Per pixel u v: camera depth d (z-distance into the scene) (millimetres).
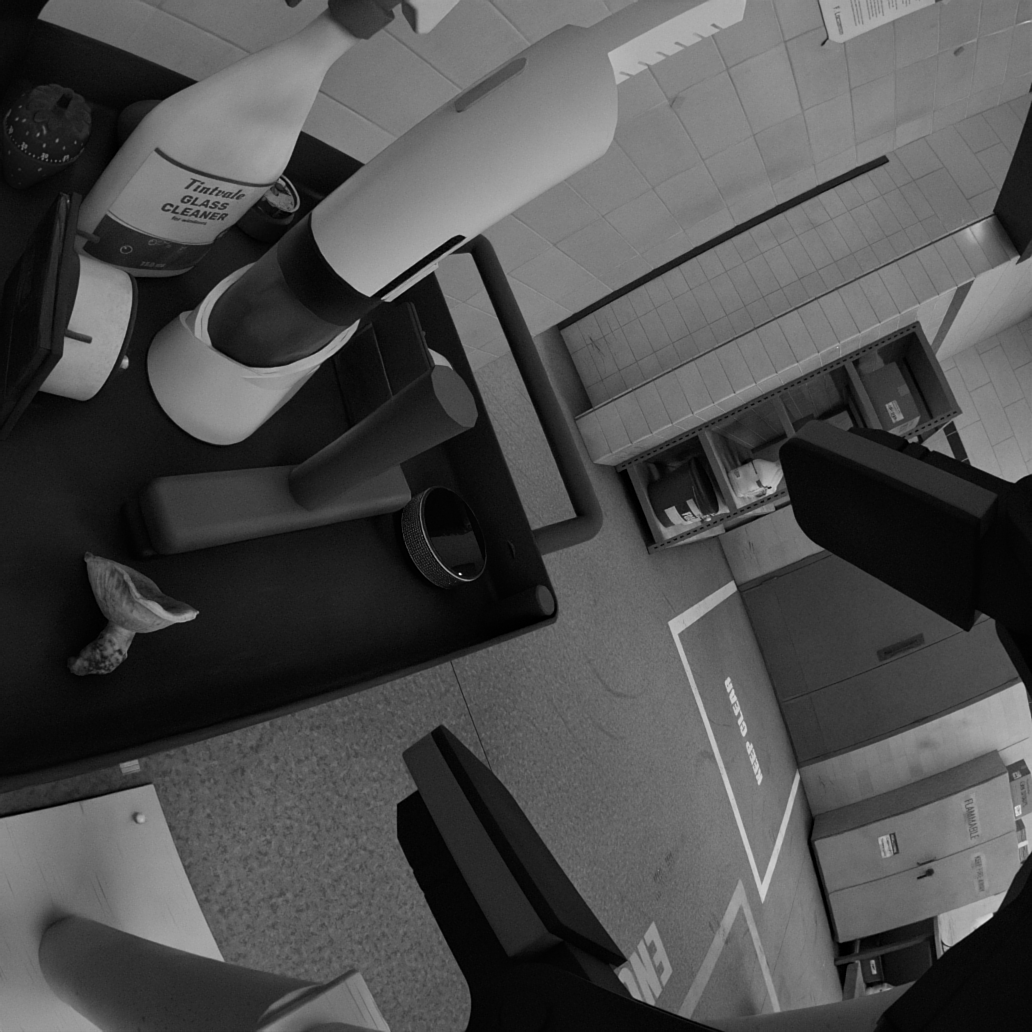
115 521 294
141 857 814
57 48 284
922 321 2730
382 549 469
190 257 369
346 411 496
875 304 2528
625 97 826
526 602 518
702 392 2952
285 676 351
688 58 764
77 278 237
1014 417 3807
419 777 80
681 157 1017
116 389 320
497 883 63
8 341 239
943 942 3462
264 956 904
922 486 75
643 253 1338
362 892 1153
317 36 260
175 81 373
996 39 737
